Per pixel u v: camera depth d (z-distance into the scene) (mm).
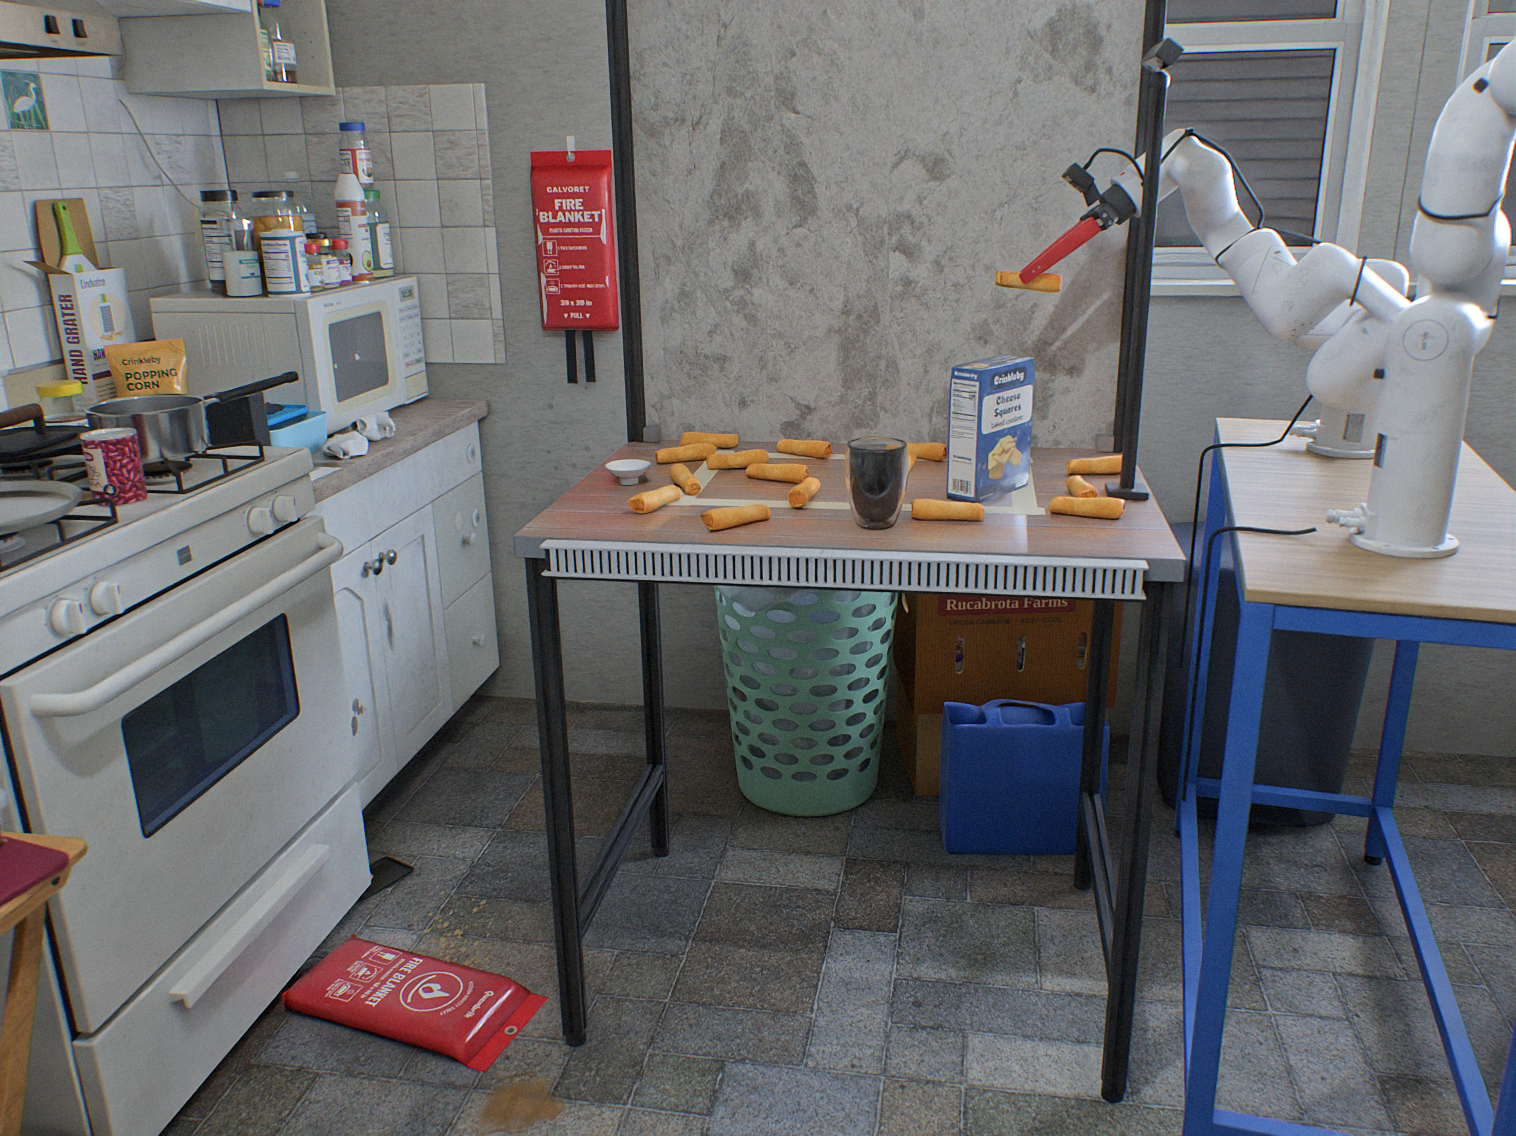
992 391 1826
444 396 3120
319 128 2952
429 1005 2073
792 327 2226
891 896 2426
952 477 1874
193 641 1750
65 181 2496
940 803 2667
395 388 2928
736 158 2150
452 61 2857
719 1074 1962
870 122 2095
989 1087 1925
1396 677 2375
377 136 2933
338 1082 1959
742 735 2724
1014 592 1618
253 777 2017
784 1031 2056
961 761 2511
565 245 2902
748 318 2234
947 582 1633
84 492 1888
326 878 2267
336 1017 2076
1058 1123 1851
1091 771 2362
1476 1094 1708
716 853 2587
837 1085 1934
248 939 1970
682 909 2395
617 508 1875
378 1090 1940
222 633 1917
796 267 2192
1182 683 2603
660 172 2179
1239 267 1805
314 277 2635
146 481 1981
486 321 3031
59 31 1865
